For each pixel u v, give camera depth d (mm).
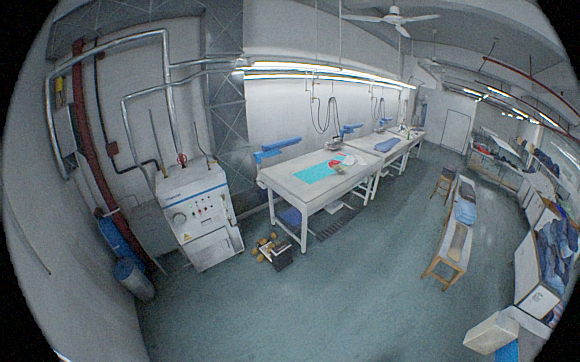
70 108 543
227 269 1825
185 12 954
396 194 3086
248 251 2074
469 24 1327
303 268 1883
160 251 1442
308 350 1093
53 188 466
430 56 3375
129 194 1374
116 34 670
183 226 1379
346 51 2577
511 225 1876
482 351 208
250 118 2056
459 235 1520
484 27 1092
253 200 2270
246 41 1588
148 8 656
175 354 856
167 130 1473
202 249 1580
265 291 1624
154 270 1621
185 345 974
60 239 431
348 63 2725
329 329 1265
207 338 1099
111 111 987
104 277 863
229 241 1781
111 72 830
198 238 1517
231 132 1732
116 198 1269
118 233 1207
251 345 1113
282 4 1572
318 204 1674
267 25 1626
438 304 1254
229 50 1344
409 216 2549
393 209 2722
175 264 1774
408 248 2013
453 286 1378
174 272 1673
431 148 5497
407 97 4476
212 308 1387
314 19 1938
